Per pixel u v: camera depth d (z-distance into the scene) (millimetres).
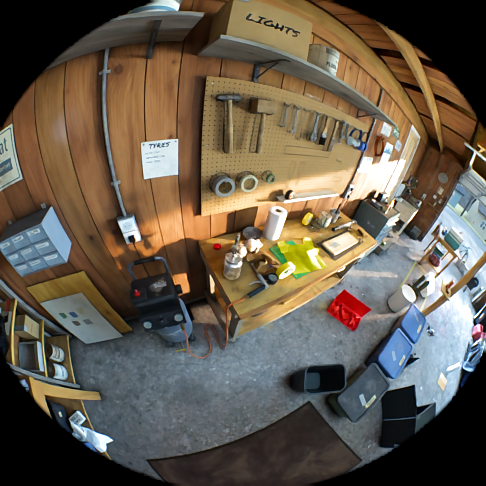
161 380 1101
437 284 2236
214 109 640
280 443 712
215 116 667
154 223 944
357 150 1278
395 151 1690
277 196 1223
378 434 549
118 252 934
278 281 1034
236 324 1106
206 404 1004
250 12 194
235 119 718
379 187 2141
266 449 664
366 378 987
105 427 524
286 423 884
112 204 734
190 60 432
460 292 2041
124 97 434
